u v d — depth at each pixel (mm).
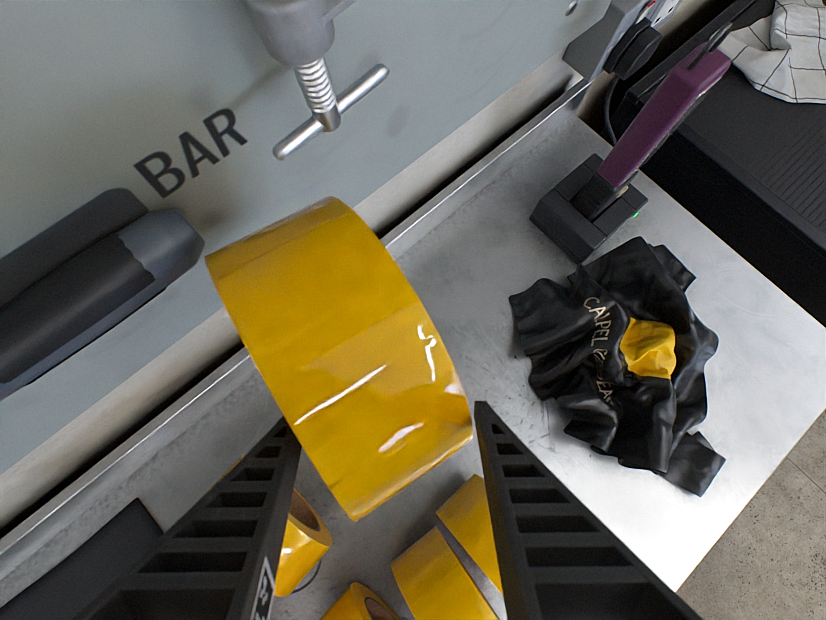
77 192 185
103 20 146
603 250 579
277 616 454
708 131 635
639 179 611
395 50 256
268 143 241
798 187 611
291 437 148
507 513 121
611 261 544
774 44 655
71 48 146
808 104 652
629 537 483
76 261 186
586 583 105
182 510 480
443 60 297
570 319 489
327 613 401
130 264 187
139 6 150
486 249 576
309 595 460
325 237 152
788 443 515
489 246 577
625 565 111
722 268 576
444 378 147
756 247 653
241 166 240
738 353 544
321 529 435
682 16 756
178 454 496
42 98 151
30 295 181
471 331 544
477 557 374
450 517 406
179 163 210
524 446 144
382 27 235
